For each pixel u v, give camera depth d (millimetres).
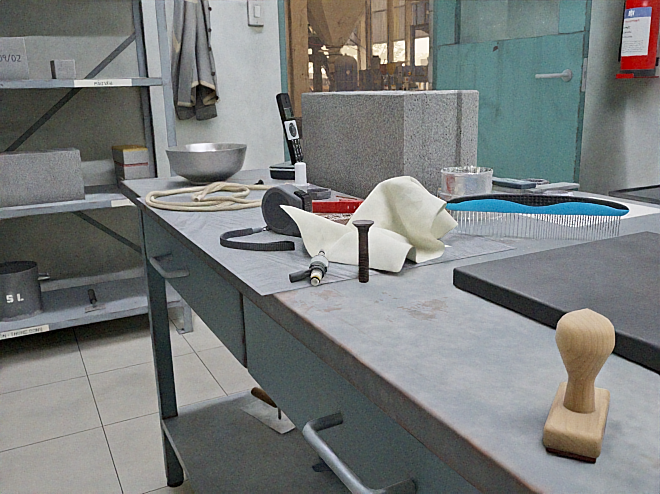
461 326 534
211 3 2843
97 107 2714
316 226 756
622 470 332
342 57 16475
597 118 3167
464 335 515
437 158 1039
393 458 513
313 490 1271
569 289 560
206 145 1457
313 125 1277
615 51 3023
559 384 428
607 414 365
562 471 333
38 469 1707
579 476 328
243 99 3006
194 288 1059
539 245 788
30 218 2684
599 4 3066
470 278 612
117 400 2075
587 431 338
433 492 466
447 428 383
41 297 2496
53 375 2271
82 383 2203
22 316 2411
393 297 611
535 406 400
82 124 2700
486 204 819
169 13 2769
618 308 510
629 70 2781
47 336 2636
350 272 691
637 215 939
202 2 2692
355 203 923
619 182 3103
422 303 592
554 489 318
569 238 819
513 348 487
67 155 2336
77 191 2379
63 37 2597
